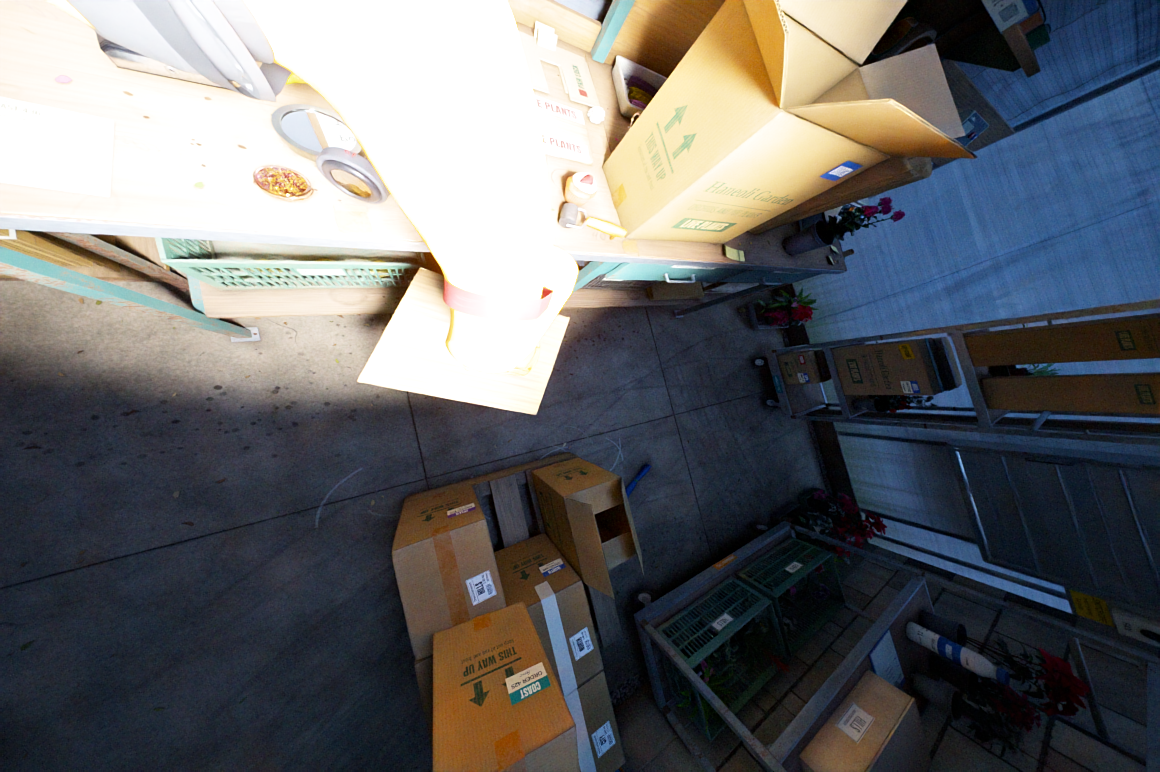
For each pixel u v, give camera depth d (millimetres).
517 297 270
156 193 383
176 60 119
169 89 404
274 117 435
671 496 1776
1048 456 1507
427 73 112
